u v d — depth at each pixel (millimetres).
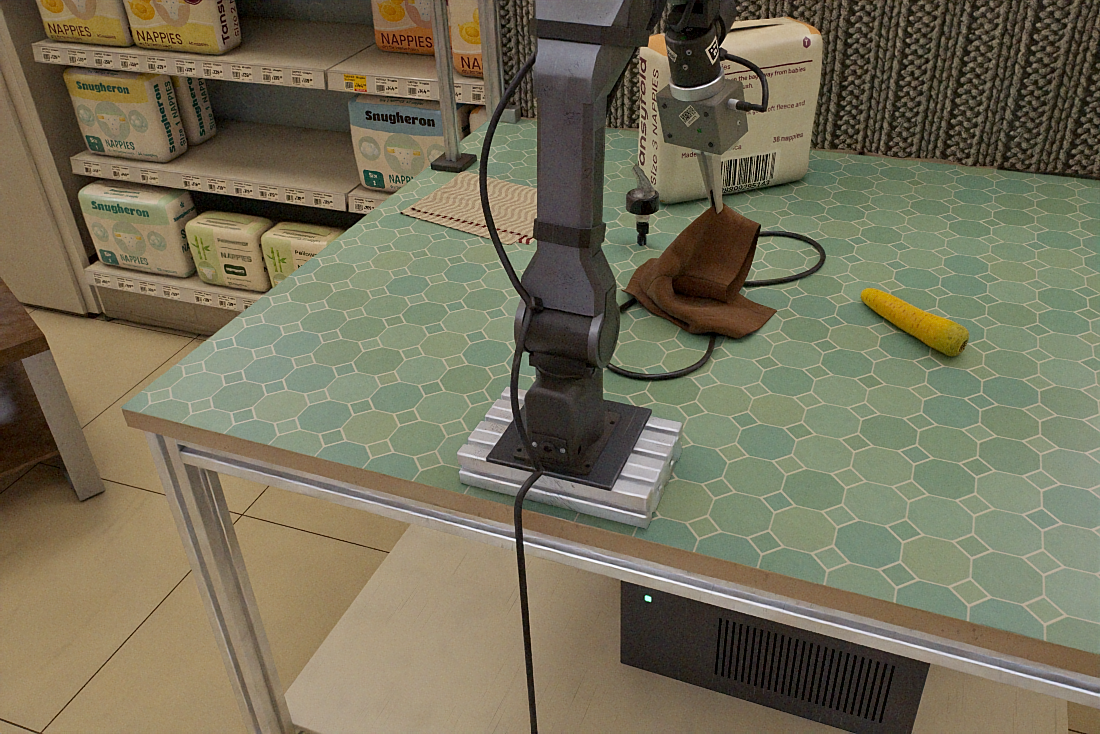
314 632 1904
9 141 2648
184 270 2729
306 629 1911
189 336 2855
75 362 2756
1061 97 1478
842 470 957
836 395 1062
